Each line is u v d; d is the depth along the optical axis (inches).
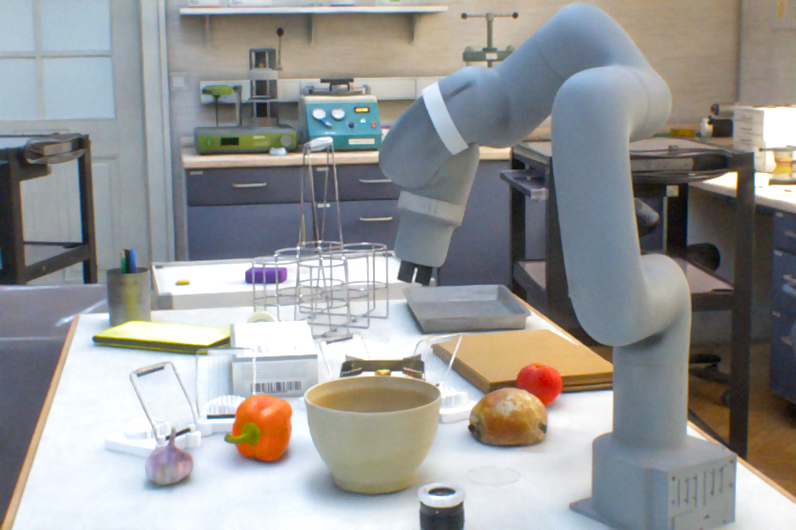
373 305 99.38
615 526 55.01
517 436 65.95
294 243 220.10
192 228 216.74
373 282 98.86
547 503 58.15
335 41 241.62
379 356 85.63
